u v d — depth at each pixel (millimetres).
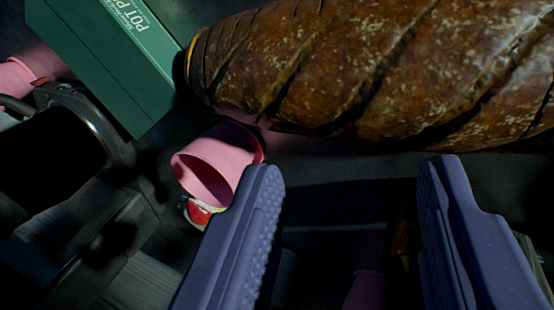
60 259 358
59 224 406
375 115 125
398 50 113
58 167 340
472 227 54
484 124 109
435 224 60
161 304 486
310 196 317
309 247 402
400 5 113
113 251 418
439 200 64
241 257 68
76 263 358
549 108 98
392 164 236
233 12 204
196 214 340
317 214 335
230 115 193
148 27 228
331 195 300
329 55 128
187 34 237
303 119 149
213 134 264
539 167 177
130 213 440
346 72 125
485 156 190
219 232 75
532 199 195
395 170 239
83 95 349
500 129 111
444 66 105
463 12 100
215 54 176
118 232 421
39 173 322
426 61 107
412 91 113
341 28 126
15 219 317
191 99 294
